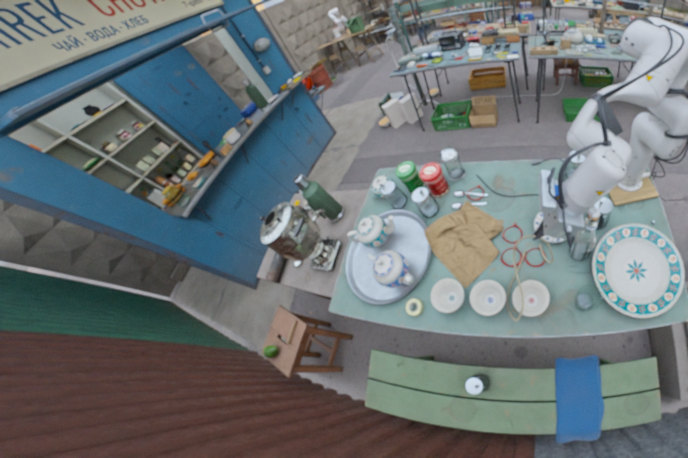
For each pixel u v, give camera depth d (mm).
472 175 973
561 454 605
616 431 788
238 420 316
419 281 721
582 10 5509
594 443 697
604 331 614
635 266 715
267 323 1171
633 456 538
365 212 890
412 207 894
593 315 644
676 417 764
